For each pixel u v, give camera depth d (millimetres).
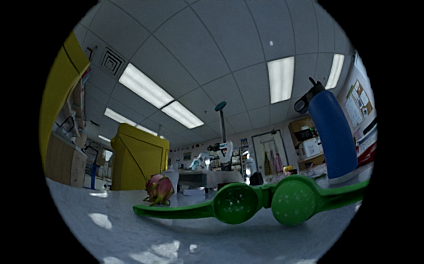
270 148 2802
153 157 1059
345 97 908
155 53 1088
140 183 833
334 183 68
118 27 497
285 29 637
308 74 1180
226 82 1673
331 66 710
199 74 1519
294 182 65
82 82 557
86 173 2258
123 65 1096
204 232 81
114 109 2046
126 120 2587
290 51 929
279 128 2859
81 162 779
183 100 2065
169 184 215
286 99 1939
